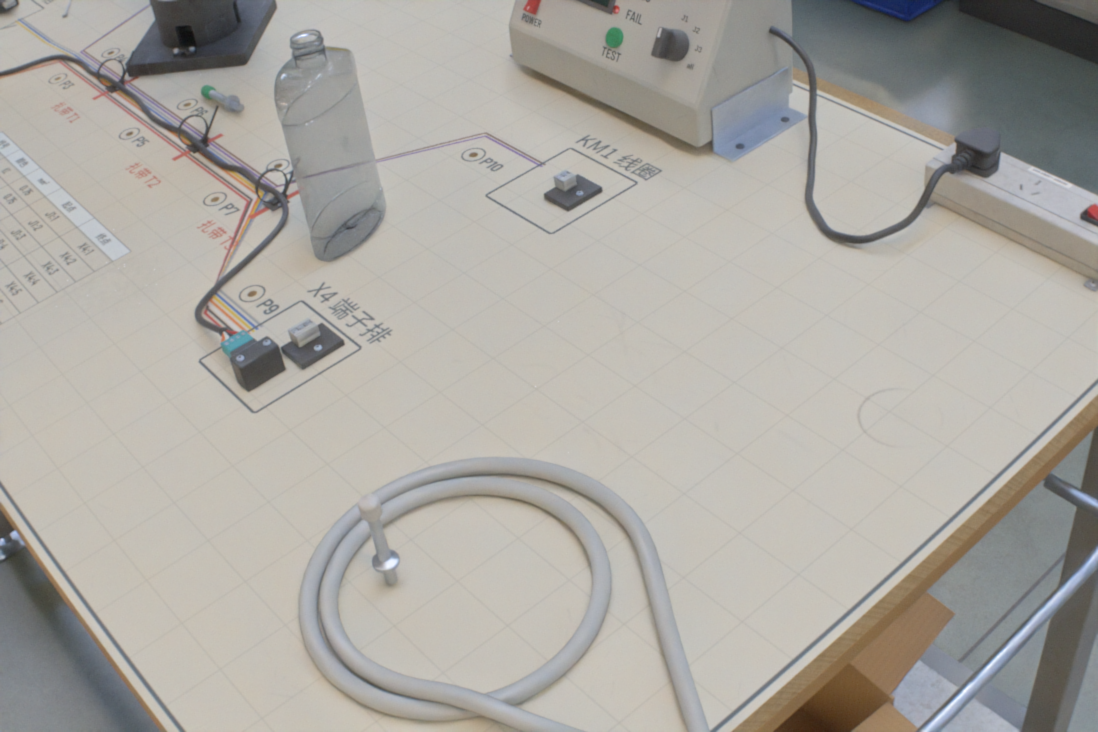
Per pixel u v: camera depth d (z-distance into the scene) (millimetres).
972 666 1739
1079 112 2734
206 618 837
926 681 1478
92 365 1047
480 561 852
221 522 901
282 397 992
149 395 1011
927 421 903
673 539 849
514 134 1238
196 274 1125
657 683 767
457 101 1297
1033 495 1953
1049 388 913
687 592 815
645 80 1180
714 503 868
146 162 1280
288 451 947
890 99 2836
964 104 2795
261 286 1101
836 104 1223
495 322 1032
